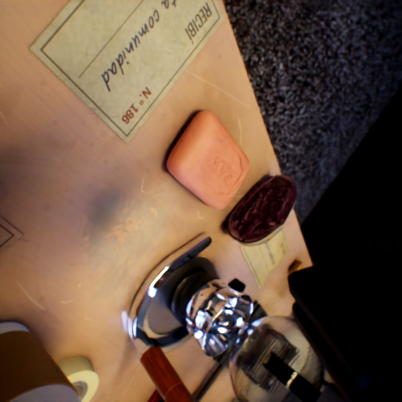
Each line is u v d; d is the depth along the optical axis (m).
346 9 1.678
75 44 0.181
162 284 0.322
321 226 2.339
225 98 0.282
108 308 0.285
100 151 0.219
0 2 0.153
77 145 0.207
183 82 0.244
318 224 2.358
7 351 0.190
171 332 0.367
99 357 0.303
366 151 2.514
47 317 0.244
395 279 0.080
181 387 0.265
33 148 0.189
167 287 0.329
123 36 0.198
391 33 2.164
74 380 0.264
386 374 0.062
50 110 0.187
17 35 0.162
